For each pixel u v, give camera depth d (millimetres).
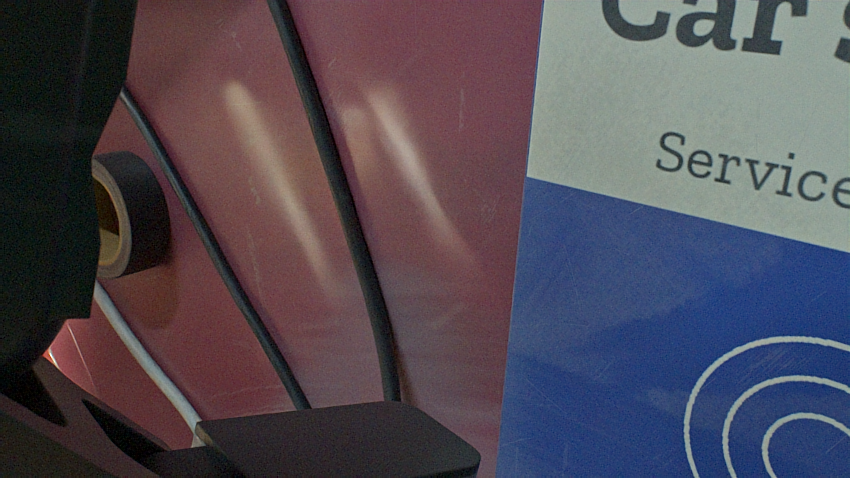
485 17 230
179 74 325
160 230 348
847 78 152
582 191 192
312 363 311
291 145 292
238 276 329
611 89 182
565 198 195
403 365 280
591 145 188
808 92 157
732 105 166
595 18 181
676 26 170
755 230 169
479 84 236
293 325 313
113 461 83
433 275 263
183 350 367
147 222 343
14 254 73
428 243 261
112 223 379
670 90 174
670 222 180
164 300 368
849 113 153
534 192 201
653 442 195
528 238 205
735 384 179
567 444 211
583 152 190
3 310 74
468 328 258
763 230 168
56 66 70
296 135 289
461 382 265
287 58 276
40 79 70
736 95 165
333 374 305
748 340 175
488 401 260
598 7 180
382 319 275
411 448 121
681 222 178
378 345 275
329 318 299
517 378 216
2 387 77
